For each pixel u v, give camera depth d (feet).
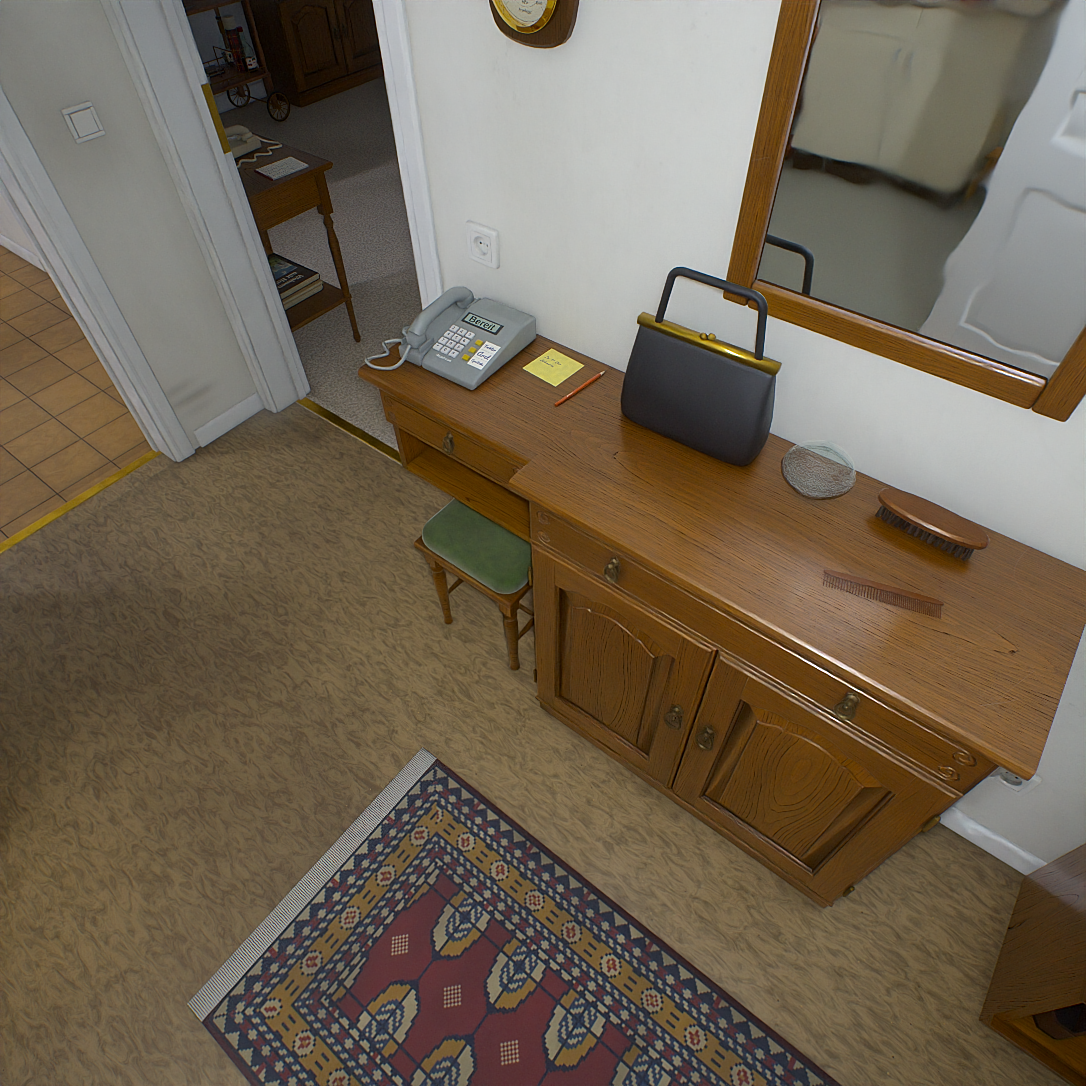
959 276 3.051
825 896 4.854
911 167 2.910
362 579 7.123
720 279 3.466
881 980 4.845
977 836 5.332
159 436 7.994
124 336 7.073
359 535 7.500
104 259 6.644
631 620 4.185
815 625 3.314
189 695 6.313
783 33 2.864
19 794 5.757
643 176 3.725
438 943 5.007
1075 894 4.402
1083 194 2.621
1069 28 2.375
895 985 4.825
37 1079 4.557
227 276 7.429
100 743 6.031
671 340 3.833
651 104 3.459
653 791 5.703
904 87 2.758
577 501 3.846
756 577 3.498
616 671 4.725
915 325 3.294
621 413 4.314
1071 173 2.605
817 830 4.363
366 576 7.147
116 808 5.673
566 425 4.348
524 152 4.101
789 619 3.337
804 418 4.035
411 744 5.988
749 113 3.203
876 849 4.063
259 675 6.433
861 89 2.850
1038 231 2.776
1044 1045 4.392
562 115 3.799
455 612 6.850
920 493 3.867
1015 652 3.206
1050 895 4.703
